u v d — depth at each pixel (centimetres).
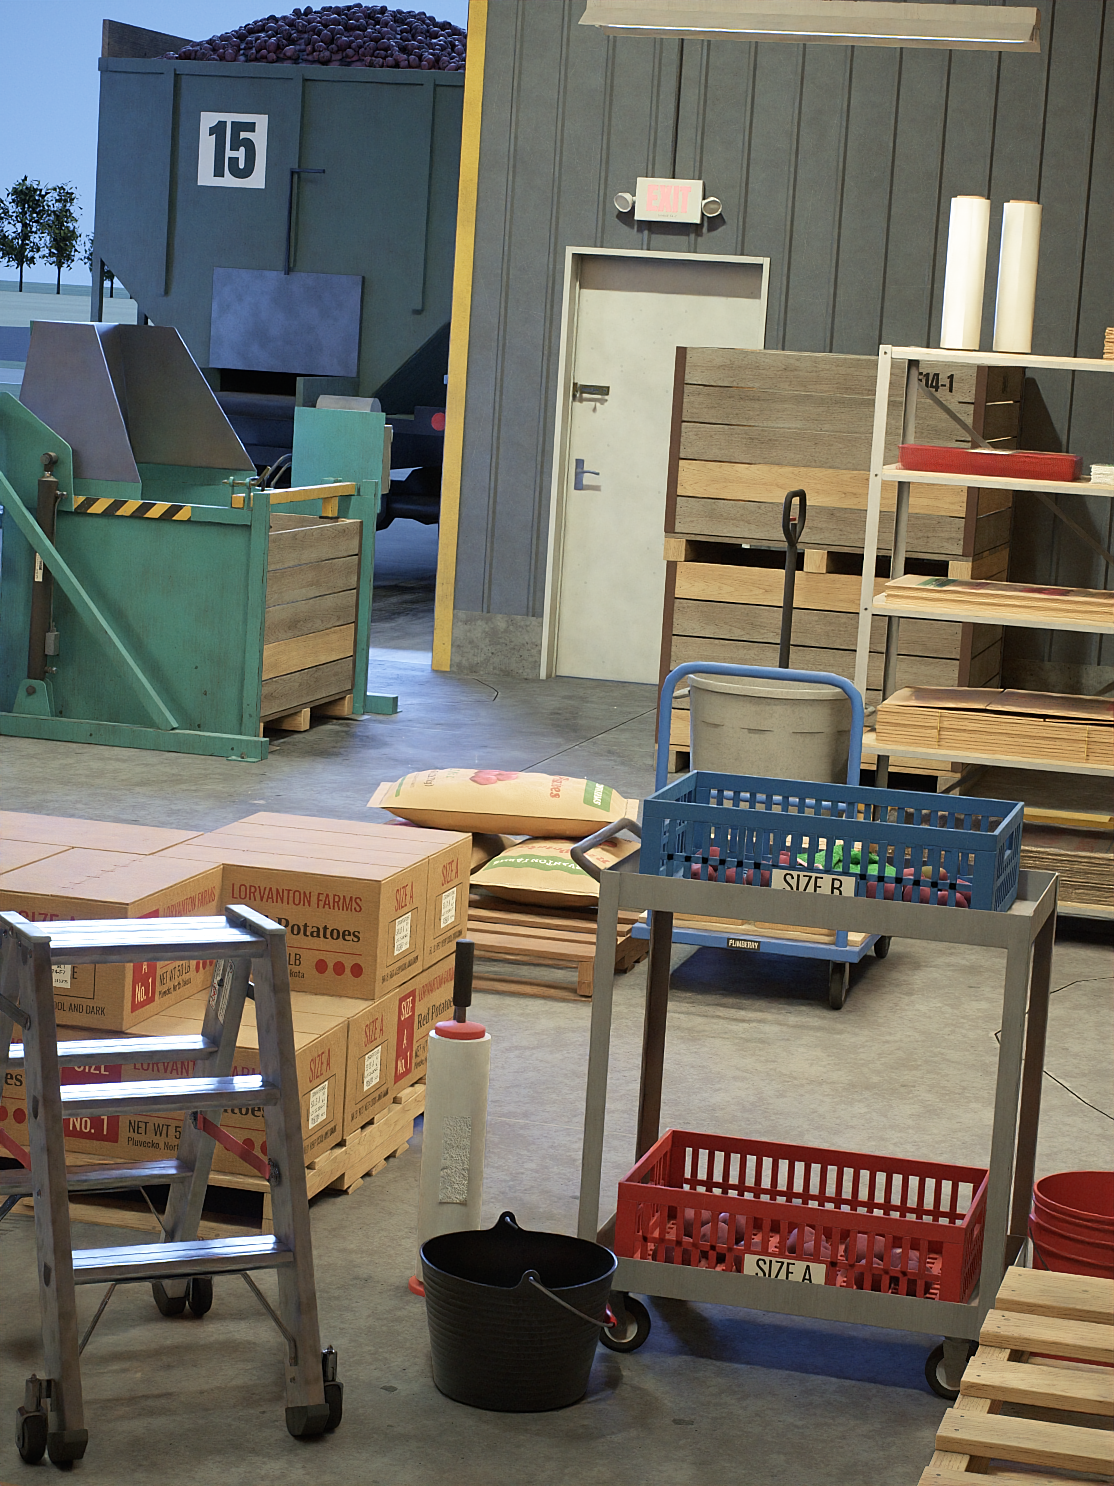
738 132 1490.5
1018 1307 384.4
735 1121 711.8
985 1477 323.6
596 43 1502.6
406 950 659.0
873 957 908.4
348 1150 631.2
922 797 561.8
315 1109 609.1
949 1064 780.6
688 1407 522.5
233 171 1838.0
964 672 1219.2
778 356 1222.5
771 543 1232.2
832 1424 518.7
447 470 1544.1
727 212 1496.3
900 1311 530.8
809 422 1222.3
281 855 658.4
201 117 1839.8
